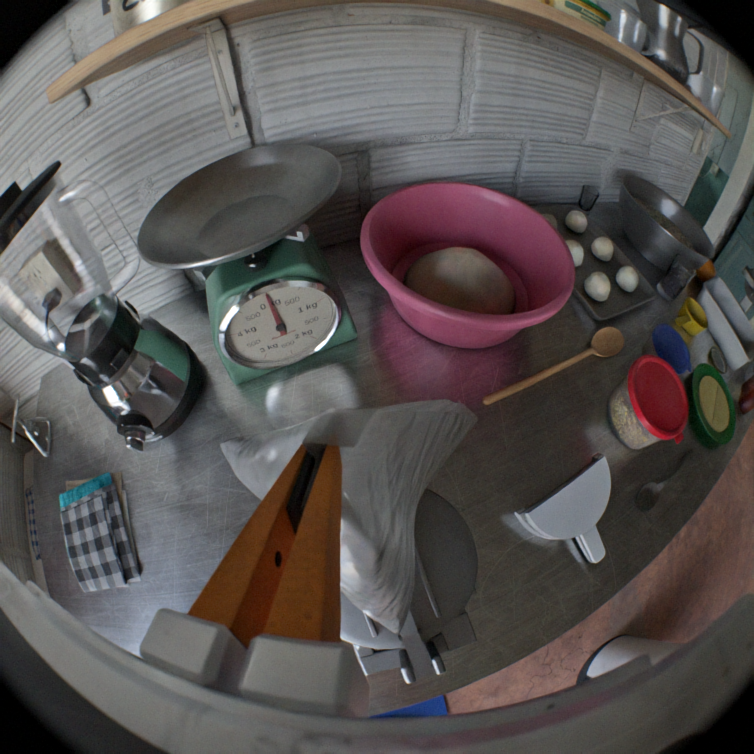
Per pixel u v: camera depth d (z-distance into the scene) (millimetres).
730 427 361
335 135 397
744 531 842
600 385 432
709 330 479
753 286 348
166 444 407
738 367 410
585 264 551
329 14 216
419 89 360
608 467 342
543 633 280
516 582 318
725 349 438
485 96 384
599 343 459
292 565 51
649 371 355
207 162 354
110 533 326
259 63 258
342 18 229
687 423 391
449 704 764
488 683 799
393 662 270
